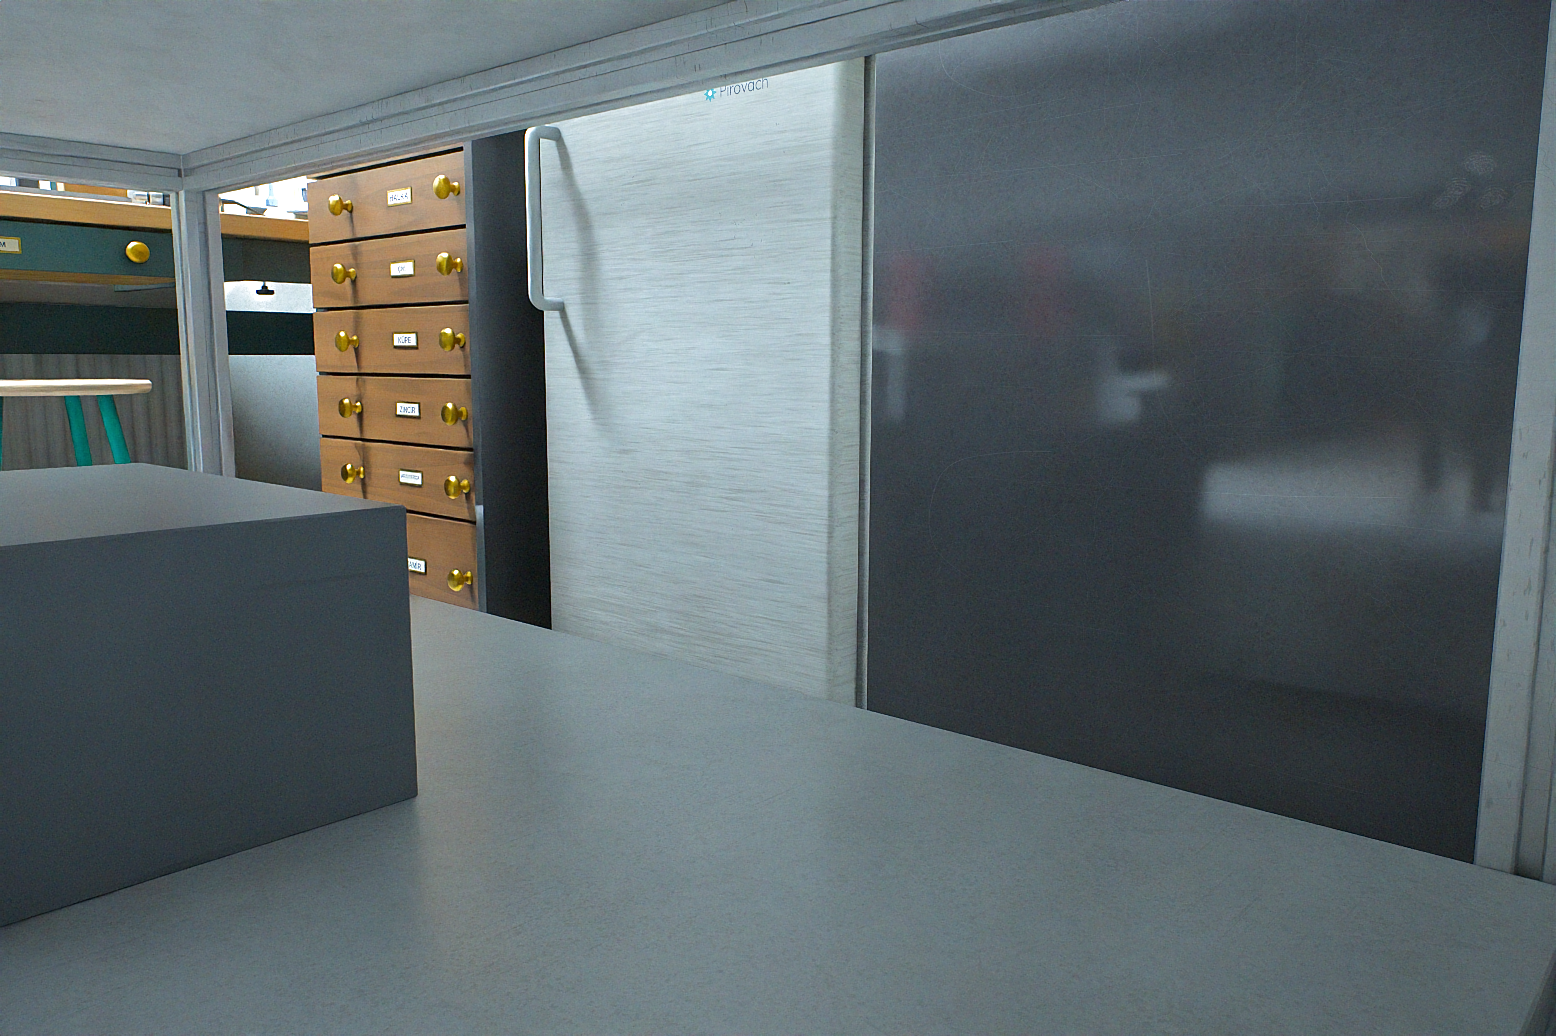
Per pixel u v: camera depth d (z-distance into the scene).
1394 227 0.746
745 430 1.212
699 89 0.997
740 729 0.839
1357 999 0.487
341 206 1.863
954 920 0.555
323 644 0.652
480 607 1.491
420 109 1.223
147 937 0.536
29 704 0.544
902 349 1.010
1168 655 0.877
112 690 0.571
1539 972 0.509
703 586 1.278
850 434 1.149
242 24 0.977
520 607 1.523
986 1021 0.470
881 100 0.998
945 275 0.973
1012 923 0.552
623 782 0.734
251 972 0.506
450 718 0.863
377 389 1.890
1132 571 0.889
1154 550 0.876
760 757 0.781
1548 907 0.570
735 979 0.501
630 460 1.337
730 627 1.256
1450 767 0.756
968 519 0.982
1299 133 0.778
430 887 0.587
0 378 2.308
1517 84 0.695
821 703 0.903
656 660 1.030
